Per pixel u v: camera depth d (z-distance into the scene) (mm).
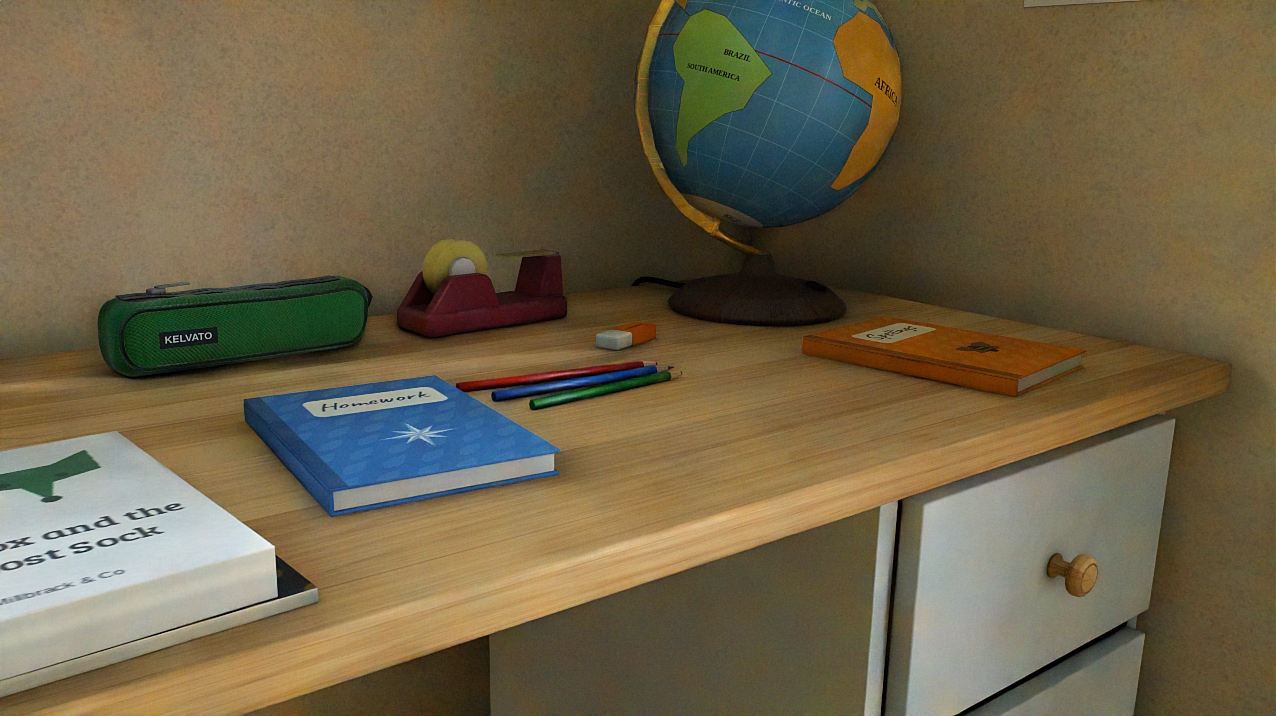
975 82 1058
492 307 932
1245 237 878
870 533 685
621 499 547
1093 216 979
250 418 650
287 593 423
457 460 558
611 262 1207
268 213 959
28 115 829
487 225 1099
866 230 1190
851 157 933
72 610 367
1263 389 881
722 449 629
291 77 948
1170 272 930
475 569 463
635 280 1178
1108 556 844
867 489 598
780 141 904
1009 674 783
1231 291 892
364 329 865
